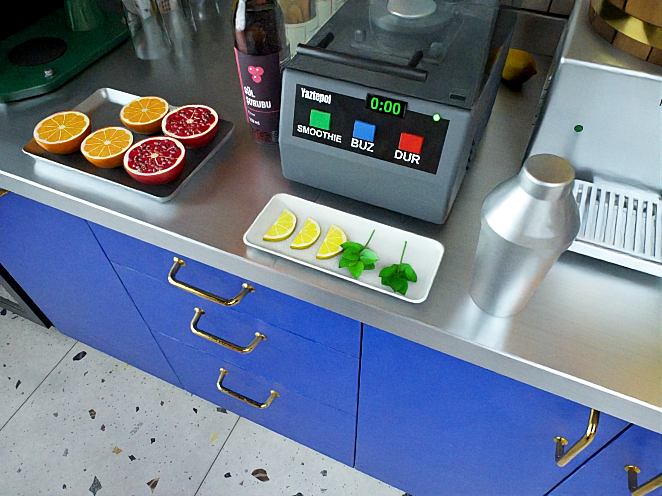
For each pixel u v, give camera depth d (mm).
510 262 480
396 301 578
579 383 514
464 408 747
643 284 587
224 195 697
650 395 500
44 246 1004
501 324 556
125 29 979
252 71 663
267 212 659
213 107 834
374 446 1037
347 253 601
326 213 659
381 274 579
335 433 1083
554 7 866
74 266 1014
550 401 635
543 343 540
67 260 1006
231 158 748
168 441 1368
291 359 889
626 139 604
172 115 750
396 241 630
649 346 535
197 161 742
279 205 673
